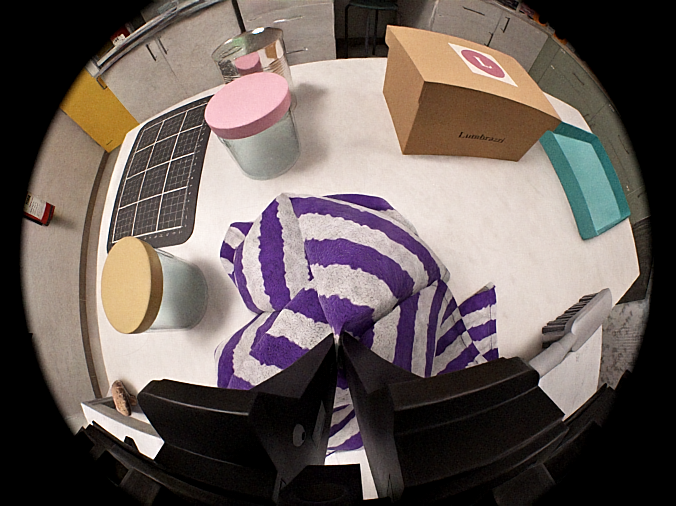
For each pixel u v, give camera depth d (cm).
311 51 105.9
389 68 21.4
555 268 21.2
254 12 67.7
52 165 61.4
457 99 15.2
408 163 24.1
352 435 14.9
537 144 25.2
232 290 21.7
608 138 54.2
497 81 14.2
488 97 14.3
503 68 15.0
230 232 20.5
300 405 5.2
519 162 24.3
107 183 128.8
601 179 23.9
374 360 7.2
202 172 24.7
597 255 21.2
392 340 11.8
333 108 26.1
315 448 5.7
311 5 71.0
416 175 23.8
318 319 12.7
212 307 21.4
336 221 13.3
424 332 14.0
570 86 66.7
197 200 23.9
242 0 56.5
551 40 54.0
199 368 20.1
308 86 27.2
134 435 19.3
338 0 99.3
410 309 13.6
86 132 90.8
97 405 22.5
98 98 72.0
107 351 20.1
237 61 15.5
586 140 25.3
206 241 22.8
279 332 12.5
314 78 27.6
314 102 26.4
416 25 98.1
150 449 19.0
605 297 14.3
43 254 61.8
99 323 20.9
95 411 19.3
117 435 18.7
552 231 22.2
